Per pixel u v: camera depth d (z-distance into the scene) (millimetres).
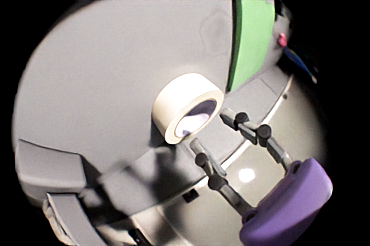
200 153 93
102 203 202
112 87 77
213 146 228
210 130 243
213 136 236
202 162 86
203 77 129
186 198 176
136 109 119
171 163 227
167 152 238
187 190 190
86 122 82
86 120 81
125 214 188
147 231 167
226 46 105
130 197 206
